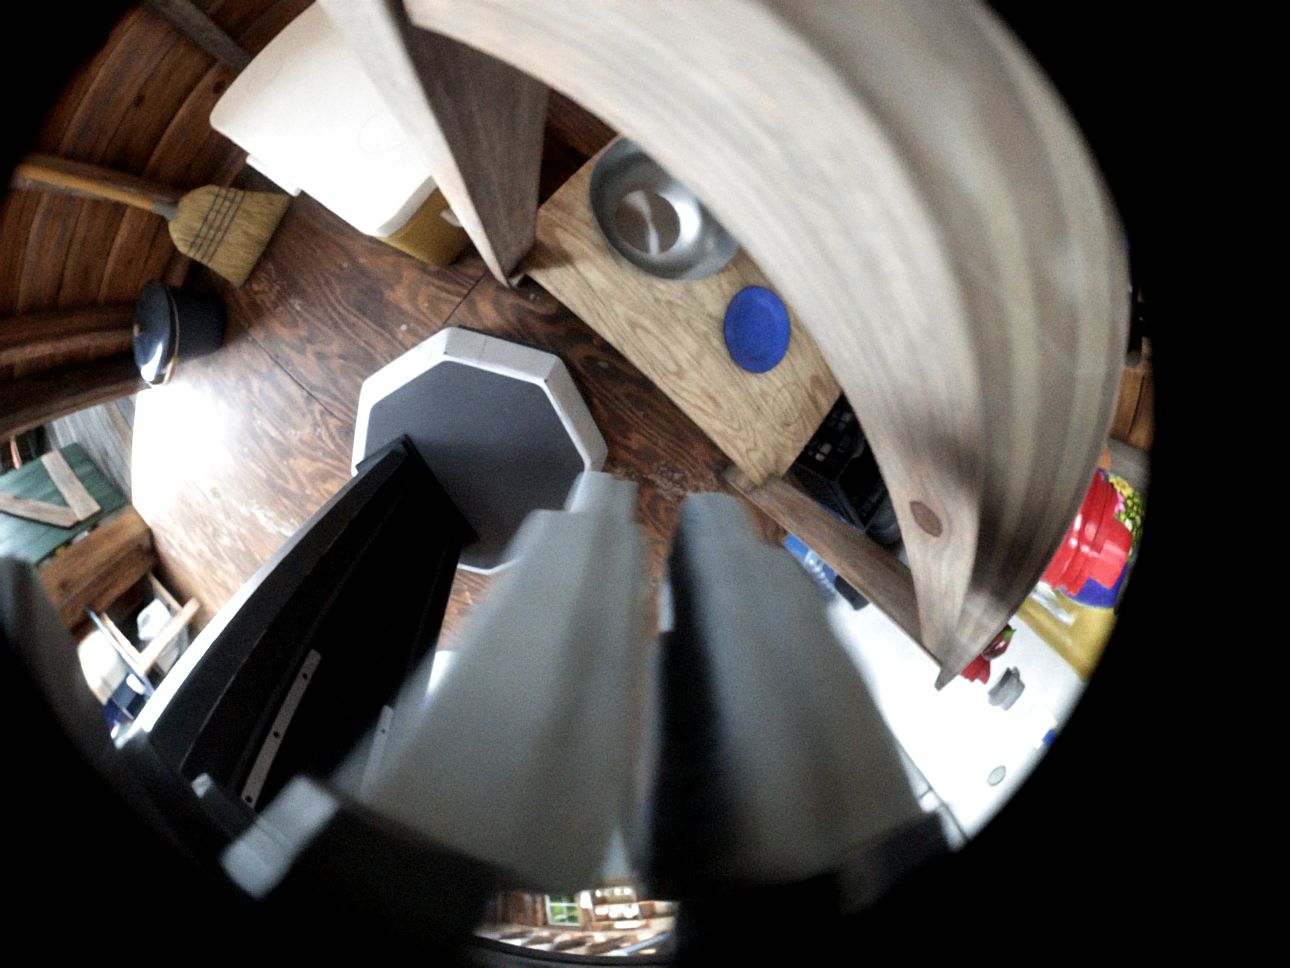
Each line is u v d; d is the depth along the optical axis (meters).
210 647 0.111
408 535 0.419
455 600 0.937
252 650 0.133
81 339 0.243
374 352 0.746
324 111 0.284
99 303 0.313
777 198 0.051
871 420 0.084
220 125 0.244
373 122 0.303
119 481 0.707
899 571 0.326
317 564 0.247
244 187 0.573
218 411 0.726
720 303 0.634
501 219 0.307
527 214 0.372
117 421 0.650
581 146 0.668
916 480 0.077
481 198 0.225
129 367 0.506
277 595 0.190
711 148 0.052
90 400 0.331
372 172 0.325
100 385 0.366
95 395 0.349
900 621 0.271
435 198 0.397
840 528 0.487
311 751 0.112
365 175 0.325
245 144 0.273
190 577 0.860
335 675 0.186
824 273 0.058
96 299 0.296
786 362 0.678
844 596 0.782
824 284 0.061
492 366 0.537
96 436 0.631
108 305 0.355
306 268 0.673
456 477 0.574
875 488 0.758
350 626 0.238
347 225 0.661
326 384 0.751
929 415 0.054
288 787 0.072
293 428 0.767
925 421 0.057
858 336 0.063
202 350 0.599
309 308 0.700
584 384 0.811
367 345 0.741
